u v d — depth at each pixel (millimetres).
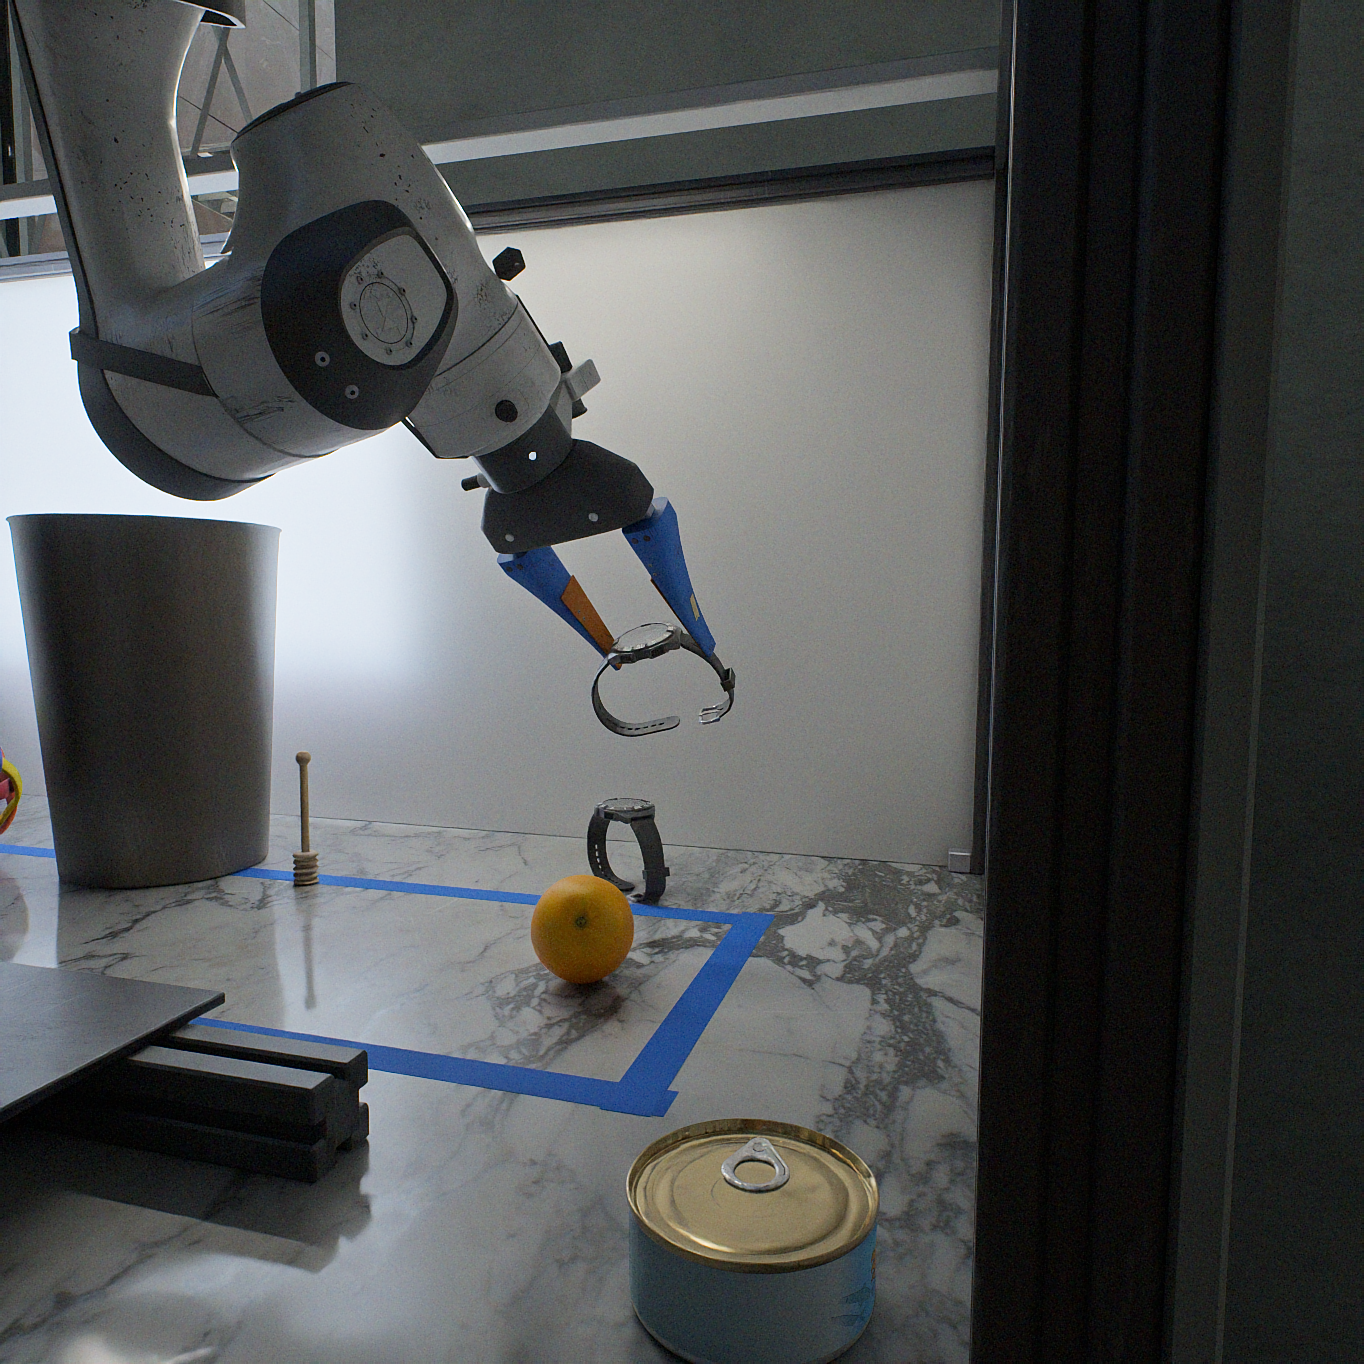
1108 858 109
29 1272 358
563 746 1001
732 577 939
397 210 468
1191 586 104
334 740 1075
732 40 938
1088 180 107
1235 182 100
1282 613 855
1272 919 877
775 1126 387
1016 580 108
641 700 974
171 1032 461
